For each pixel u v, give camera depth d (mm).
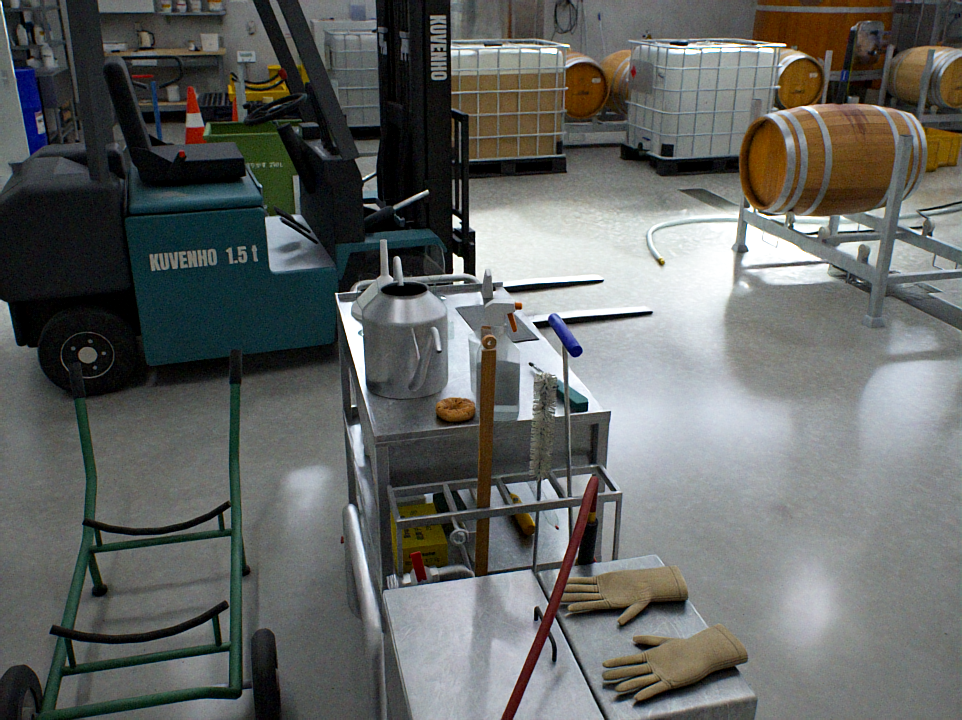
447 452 1928
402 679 1429
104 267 3872
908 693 2417
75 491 3351
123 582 2849
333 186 4101
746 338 4792
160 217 3865
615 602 1581
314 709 2358
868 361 4509
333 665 2509
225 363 4462
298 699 2390
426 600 1598
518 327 2456
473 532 2188
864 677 2472
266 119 4244
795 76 9956
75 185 3731
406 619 1551
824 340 4769
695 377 4323
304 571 2905
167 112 12228
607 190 8109
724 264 6027
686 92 8459
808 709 2363
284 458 3585
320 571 2905
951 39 11454
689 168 9054
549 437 1784
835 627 2662
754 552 3008
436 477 1945
